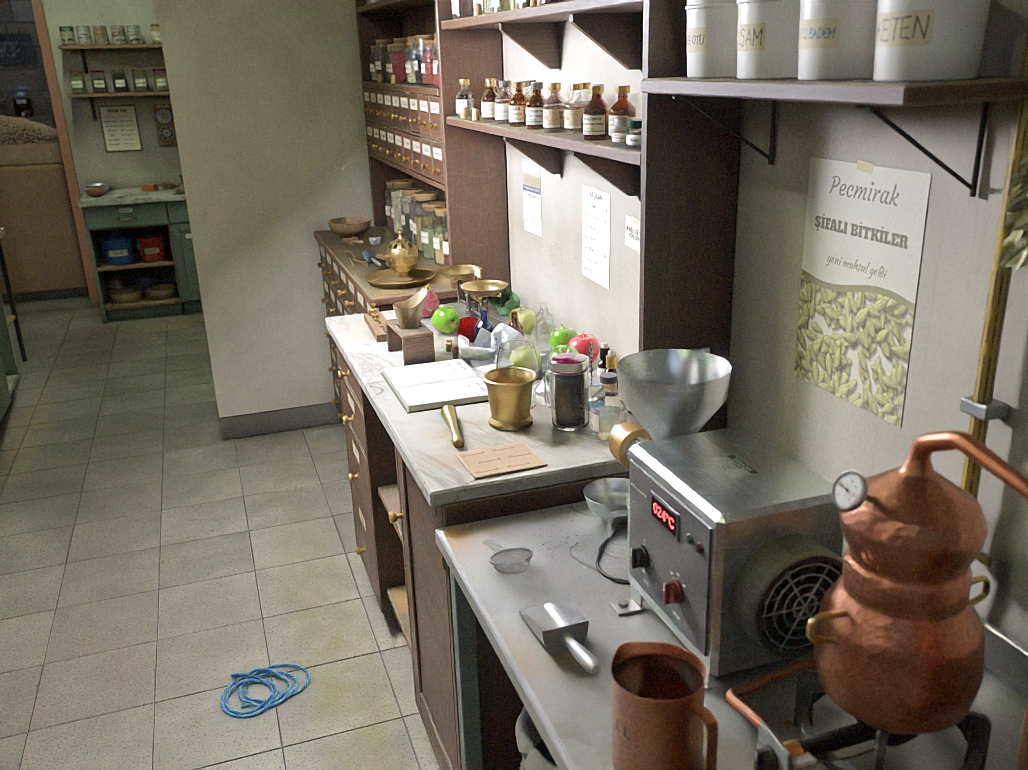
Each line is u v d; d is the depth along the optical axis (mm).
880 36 1062
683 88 1395
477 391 2107
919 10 1014
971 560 959
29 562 3211
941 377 1268
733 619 1177
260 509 3534
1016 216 995
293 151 3908
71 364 5339
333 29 3814
